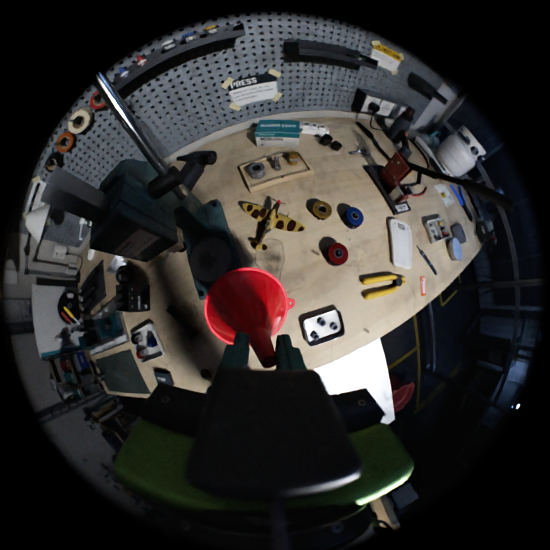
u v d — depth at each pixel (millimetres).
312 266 339
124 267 325
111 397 1097
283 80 180
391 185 304
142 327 338
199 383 339
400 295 322
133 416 1060
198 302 349
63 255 277
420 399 1059
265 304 169
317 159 353
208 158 331
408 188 279
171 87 103
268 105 278
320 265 338
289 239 344
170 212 151
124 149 199
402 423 1051
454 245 280
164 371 344
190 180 330
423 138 295
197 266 318
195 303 350
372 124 353
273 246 346
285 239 345
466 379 947
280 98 254
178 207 195
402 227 316
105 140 119
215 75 120
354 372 425
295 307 336
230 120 304
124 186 74
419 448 908
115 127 109
